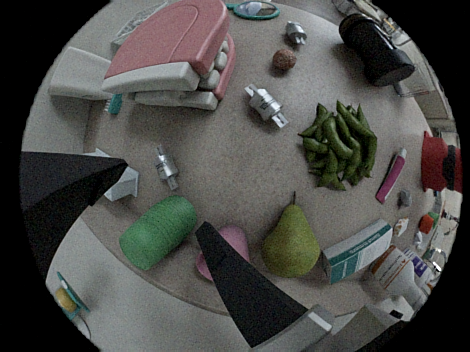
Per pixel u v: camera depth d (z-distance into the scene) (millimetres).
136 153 190
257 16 111
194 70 83
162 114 173
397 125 127
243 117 165
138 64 71
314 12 542
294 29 100
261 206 186
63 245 55
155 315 82
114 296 70
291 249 124
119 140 190
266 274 204
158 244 112
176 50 68
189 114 170
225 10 55
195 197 193
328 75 136
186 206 182
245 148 173
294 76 144
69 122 126
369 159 120
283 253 125
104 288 68
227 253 57
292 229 140
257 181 180
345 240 181
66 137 132
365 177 160
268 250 138
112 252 120
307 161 167
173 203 169
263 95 130
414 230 157
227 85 152
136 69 73
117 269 109
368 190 163
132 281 109
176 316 95
